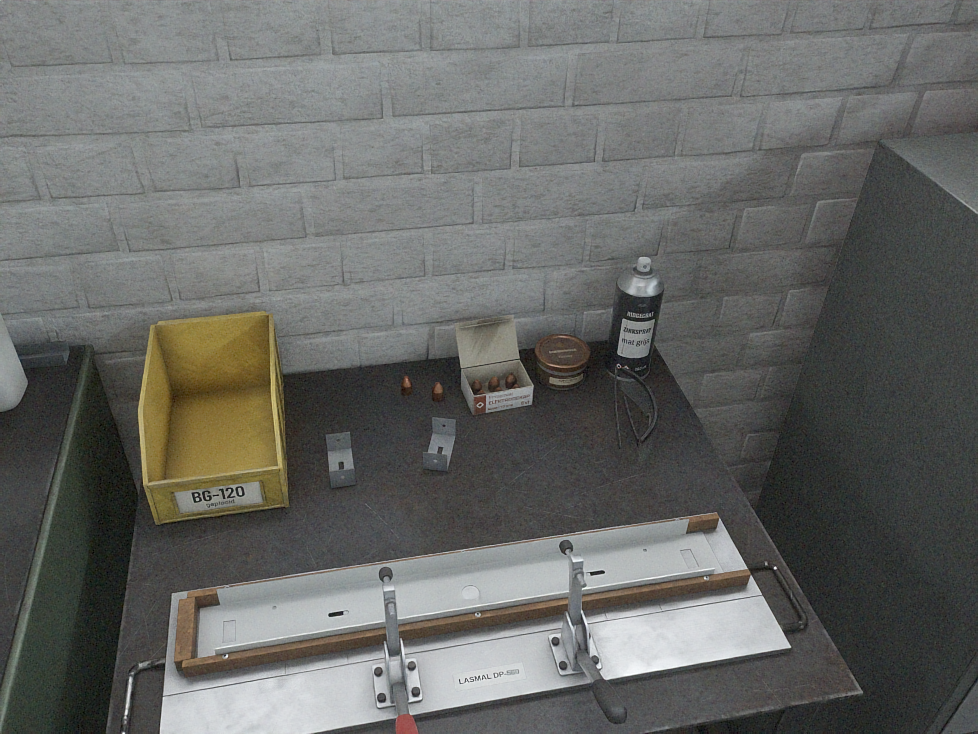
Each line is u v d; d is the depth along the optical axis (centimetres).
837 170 120.7
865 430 114.2
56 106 94.5
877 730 119.4
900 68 113.1
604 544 98.1
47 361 107.2
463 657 86.8
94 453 109.0
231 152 101.4
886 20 108.2
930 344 100.2
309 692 83.5
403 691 80.1
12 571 83.7
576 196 114.7
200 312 114.0
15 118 94.4
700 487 106.9
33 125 95.2
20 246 103.4
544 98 105.3
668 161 114.6
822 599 129.3
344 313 118.7
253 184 104.4
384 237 112.9
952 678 103.2
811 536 130.3
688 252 124.6
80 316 110.9
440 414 116.1
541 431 114.0
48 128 95.7
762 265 128.5
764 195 120.9
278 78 97.3
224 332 112.0
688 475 108.4
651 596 92.3
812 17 105.9
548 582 94.1
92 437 108.9
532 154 109.6
